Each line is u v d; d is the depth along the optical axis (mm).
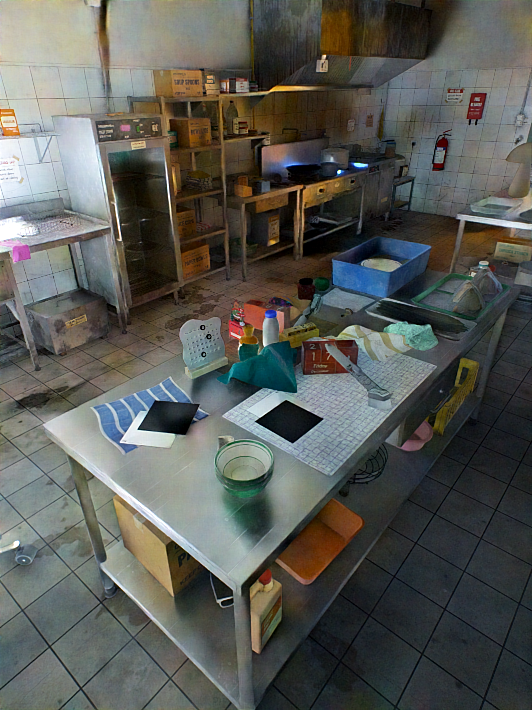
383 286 2144
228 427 1364
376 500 1920
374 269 2128
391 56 5004
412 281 2357
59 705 1482
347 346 1614
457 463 2385
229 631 1470
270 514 1087
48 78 3252
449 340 1814
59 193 3549
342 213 6133
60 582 1838
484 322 1947
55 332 3251
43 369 3211
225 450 1158
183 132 3842
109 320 3563
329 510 1798
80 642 1643
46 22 3143
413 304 2112
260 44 4461
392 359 1685
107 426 1371
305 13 4075
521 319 3820
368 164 5647
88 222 3346
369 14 4494
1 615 1731
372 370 1621
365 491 1962
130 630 1674
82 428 1367
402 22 4968
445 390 1744
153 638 1649
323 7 3981
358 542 1746
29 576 1863
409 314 1941
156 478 1190
